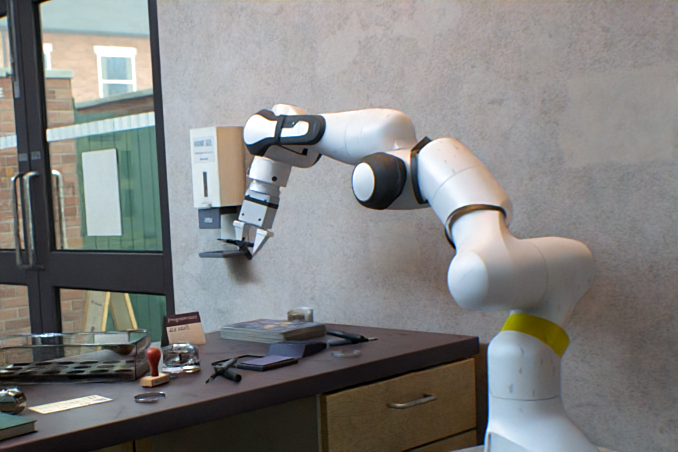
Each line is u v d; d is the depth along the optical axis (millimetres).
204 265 2975
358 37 2417
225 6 2773
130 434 1632
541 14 2037
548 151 2060
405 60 2316
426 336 2261
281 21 2612
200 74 2889
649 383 1949
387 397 2025
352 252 2511
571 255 1565
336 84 2489
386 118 1838
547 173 2067
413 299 2378
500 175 2154
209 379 1877
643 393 1961
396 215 2389
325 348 2185
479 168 1665
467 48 2182
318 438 1934
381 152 1792
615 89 1934
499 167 2154
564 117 2023
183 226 3032
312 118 1972
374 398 2000
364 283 2492
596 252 2003
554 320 1560
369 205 1796
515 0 2079
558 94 2028
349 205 2501
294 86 2602
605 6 1931
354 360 2018
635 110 1908
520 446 1548
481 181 1642
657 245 1905
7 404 1692
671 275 1891
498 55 2125
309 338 2332
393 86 2351
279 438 2020
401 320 2414
